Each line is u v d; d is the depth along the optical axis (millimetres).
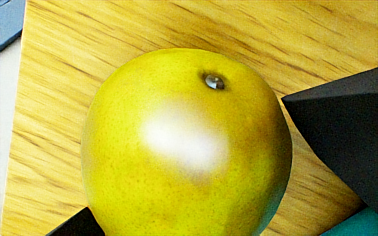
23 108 144
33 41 122
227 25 107
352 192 147
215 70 86
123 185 73
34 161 165
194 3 104
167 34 112
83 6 110
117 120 76
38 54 125
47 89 135
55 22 116
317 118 67
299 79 116
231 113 74
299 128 91
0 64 405
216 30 109
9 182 180
